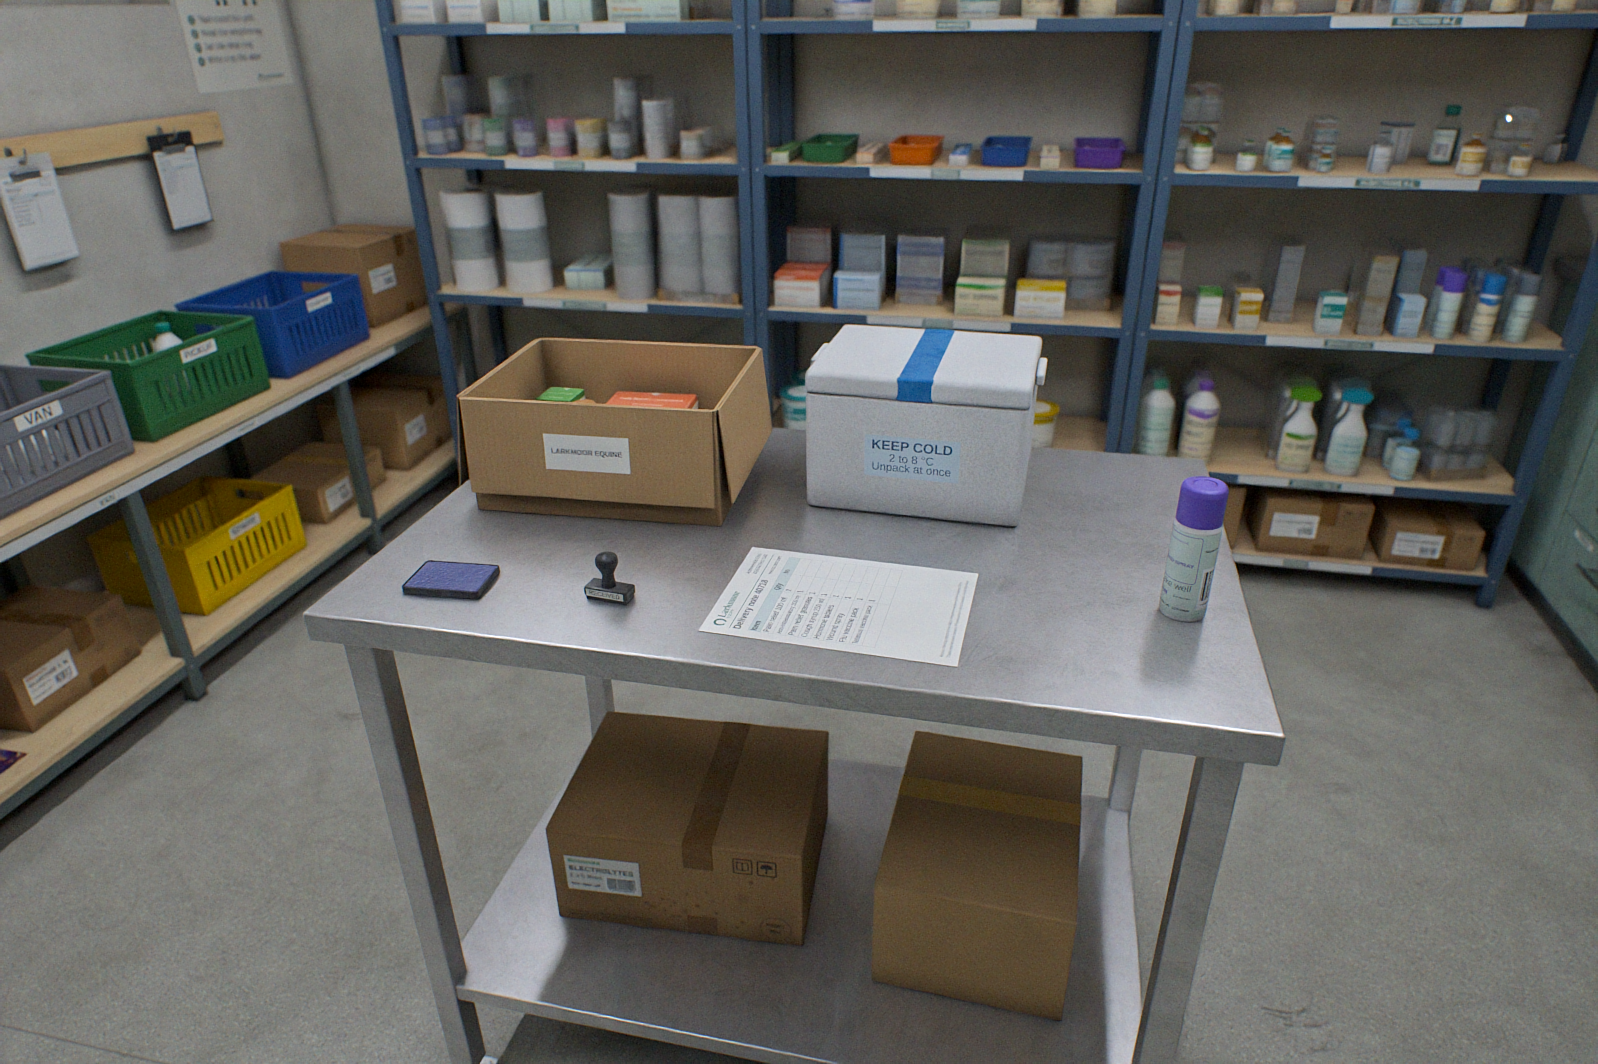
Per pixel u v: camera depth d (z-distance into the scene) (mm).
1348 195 2855
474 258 3168
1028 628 1181
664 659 1136
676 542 1379
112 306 2765
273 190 3300
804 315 2968
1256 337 2716
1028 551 1345
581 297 3131
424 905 1470
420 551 1364
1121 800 1858
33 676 2252
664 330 3502
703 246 2991
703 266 3025
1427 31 2647
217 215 3086
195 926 1948
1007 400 1323
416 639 1206
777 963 1581
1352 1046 1698
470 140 3086
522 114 3093
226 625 2654
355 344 3153
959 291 2861
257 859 2100
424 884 1449
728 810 1609
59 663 2314
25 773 2147
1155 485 1522
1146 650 1138
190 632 2626
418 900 1468
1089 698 1061
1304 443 2844
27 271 2524
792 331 3360
